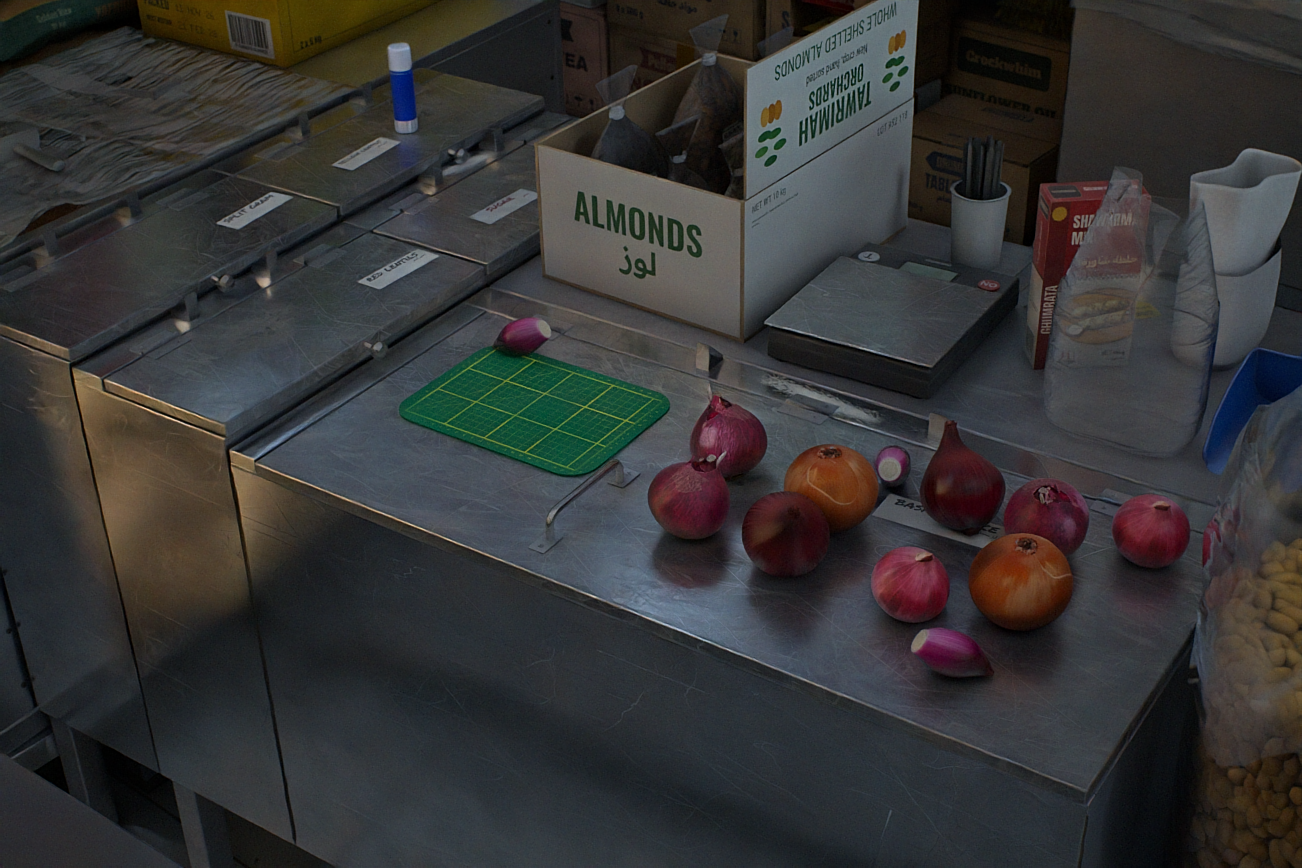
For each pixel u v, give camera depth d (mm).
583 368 1865
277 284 1991
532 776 1713
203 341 1883
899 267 1967
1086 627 1482
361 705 1827
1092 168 2697
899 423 1761
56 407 1896
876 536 1599
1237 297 1778
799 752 1482
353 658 1795
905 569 1466
